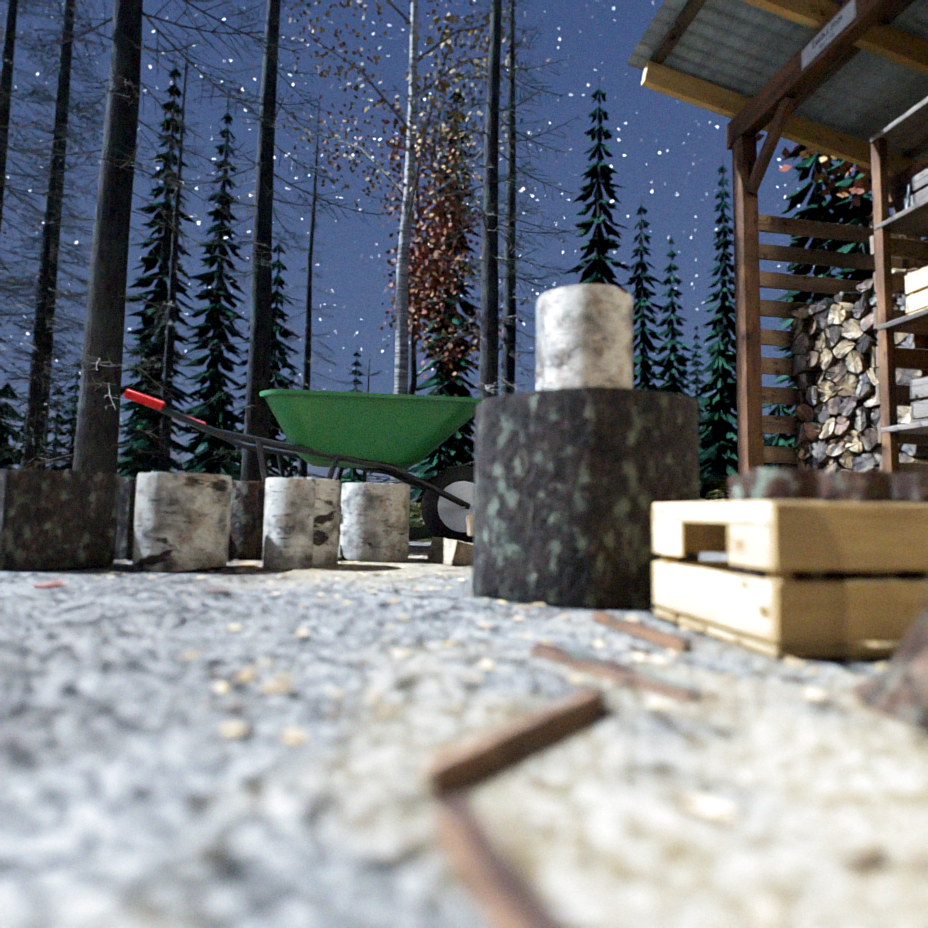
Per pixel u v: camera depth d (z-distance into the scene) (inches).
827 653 26.09
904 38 105.30
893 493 31.37
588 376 45.06
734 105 126.05
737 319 121.87
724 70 122.96
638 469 39.30
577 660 23.70
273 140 233.45
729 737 16.73
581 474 38.96
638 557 38.85
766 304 122.05
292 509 60.50
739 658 26.00
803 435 118.04
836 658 26.32
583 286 45.70
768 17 110.23
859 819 12.32
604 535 38.46
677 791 13.41
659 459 40.00
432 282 359.22
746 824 12.03
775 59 118.01
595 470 38.80
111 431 143.81
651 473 39.68
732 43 116.61
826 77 118.25
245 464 220.69
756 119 118.23
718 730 16.75
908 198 91.98
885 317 91.77
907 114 88.95
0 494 54.70
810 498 28.36
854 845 11.34
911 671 18.26
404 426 89.35
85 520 56.37
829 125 130.78
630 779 13.98
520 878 9.21
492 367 195.92
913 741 16.68
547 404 40.23
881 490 29.09
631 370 47.17
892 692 18.74
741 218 121.62
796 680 22.67
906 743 16.52
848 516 26.69
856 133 131.28
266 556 61.24
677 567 33.74
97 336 143.09
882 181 93.52
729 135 126.96
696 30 115.51
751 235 121.08
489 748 14.21
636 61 125.87
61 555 54.82
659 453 40.04
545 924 8.24
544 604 39.02
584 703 17.67
